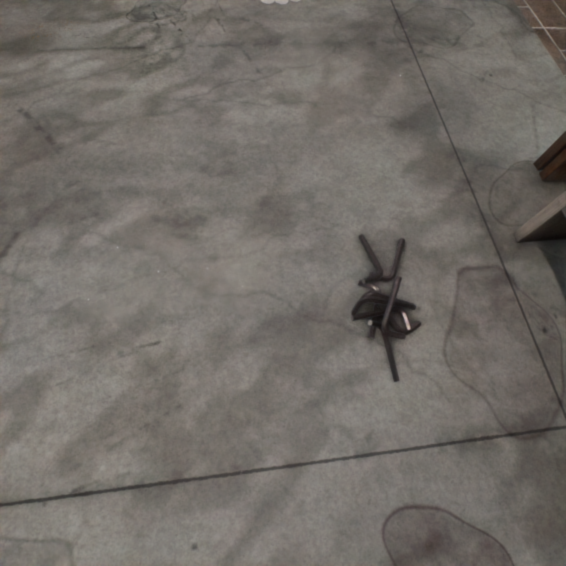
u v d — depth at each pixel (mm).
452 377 715
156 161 912
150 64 1065
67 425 648
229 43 1124
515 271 824
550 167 896
